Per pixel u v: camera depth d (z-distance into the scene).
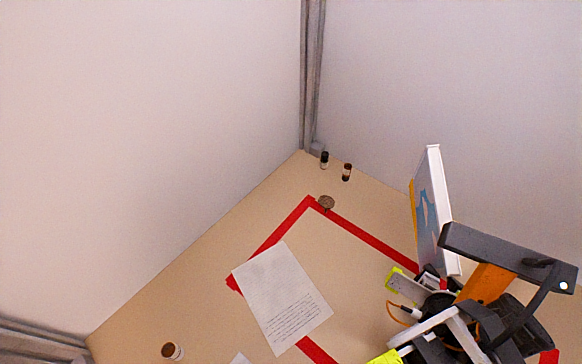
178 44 0.413
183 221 0.622
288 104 0.732
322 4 0.577
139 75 0.390
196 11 0.411
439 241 0.319
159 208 0.545
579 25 0.375
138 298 0.607
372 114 0.685
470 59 0.480
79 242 0.442
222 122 0.568
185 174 0.556
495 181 0.589
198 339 0.554
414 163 0.696
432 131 0.610
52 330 0.483
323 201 0.705
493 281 0.295
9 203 0.340
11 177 0.329
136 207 0.498
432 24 0.484
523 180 0.550
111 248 0.499
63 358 0.494
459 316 0.285
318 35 0.627
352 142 0.790
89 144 0.382
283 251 0.675
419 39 0.512
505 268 0.285
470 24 0.450
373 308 0.588
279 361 0.528
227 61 0.502
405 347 0.254
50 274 0.429
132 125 0.417
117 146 0.415
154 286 0.624
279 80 0.651
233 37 0.486
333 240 0.693
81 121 0.360
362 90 0.660
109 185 0.435
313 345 0.544
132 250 0.542
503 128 0.515
